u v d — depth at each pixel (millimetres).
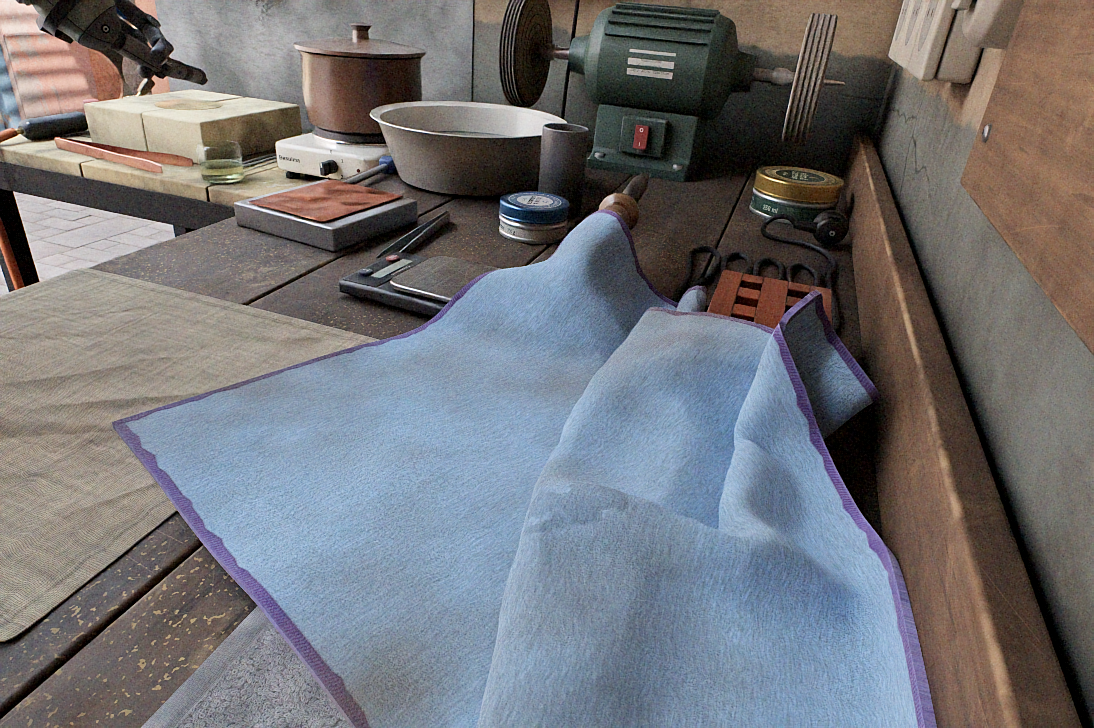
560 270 466
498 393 412
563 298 461
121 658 244
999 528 232
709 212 812
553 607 251
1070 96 243
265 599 261
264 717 224
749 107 1055
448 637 252
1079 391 226
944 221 461
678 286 584
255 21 1267
